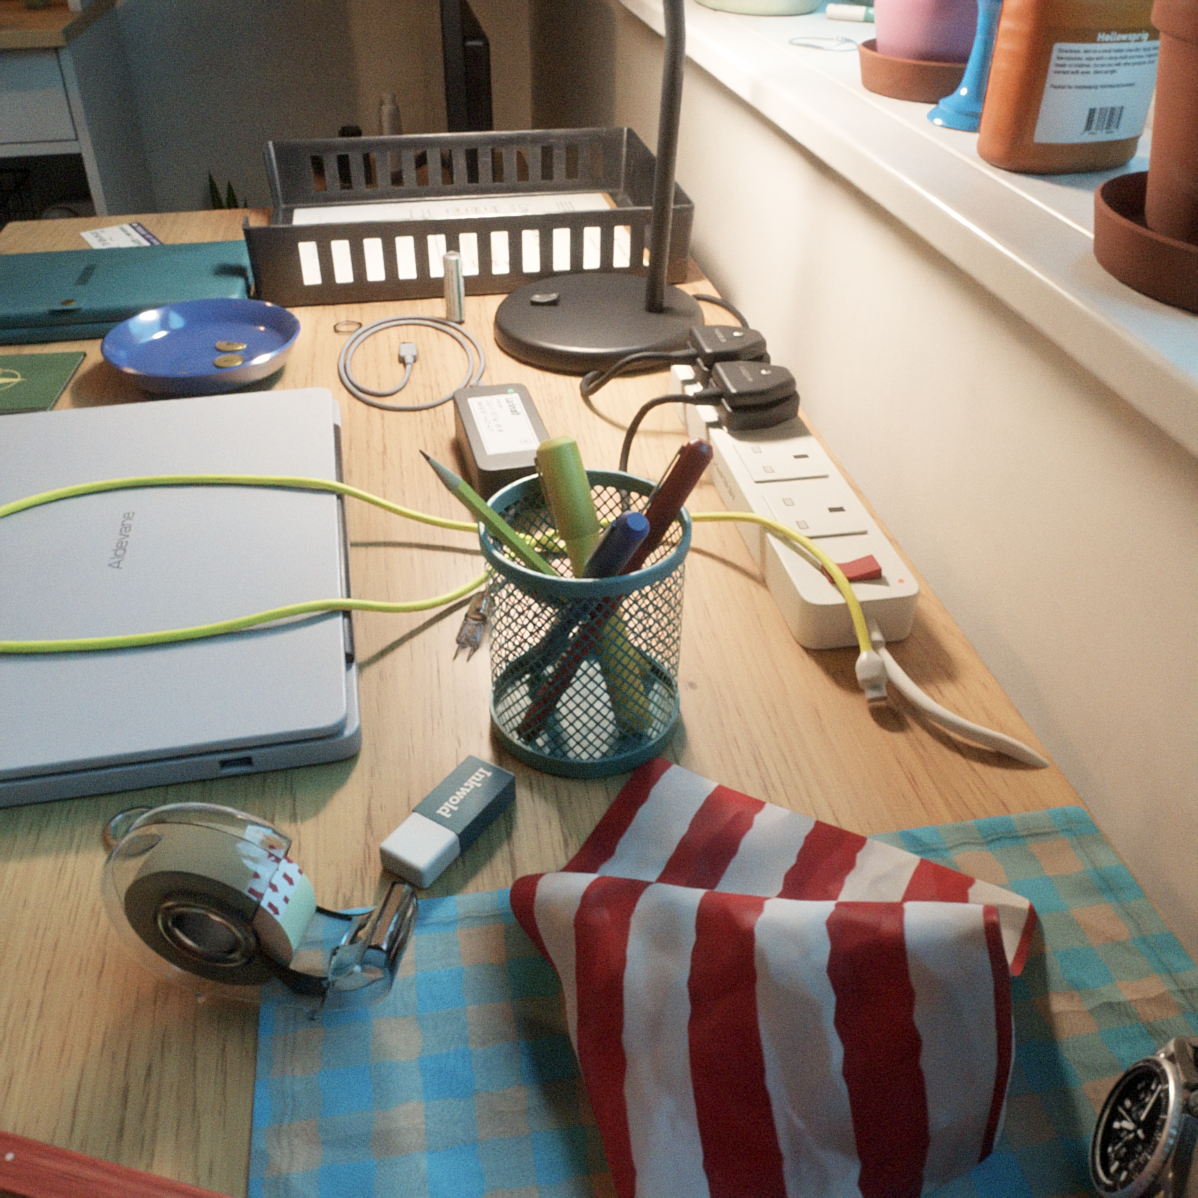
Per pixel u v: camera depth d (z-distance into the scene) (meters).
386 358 0.774
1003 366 0.527
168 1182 0.225
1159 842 0.444
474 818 0.414
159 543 0.545
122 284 0.816
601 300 0.807
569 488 0.434
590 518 0.439
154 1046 0.349
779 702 0.486
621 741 0.441
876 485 0.690
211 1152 0.322
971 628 0.586
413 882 0.401
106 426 0.644
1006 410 0.529
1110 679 0.467
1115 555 0.455
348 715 0.457
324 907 0.395
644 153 1.000
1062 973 0.374
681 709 0.482
